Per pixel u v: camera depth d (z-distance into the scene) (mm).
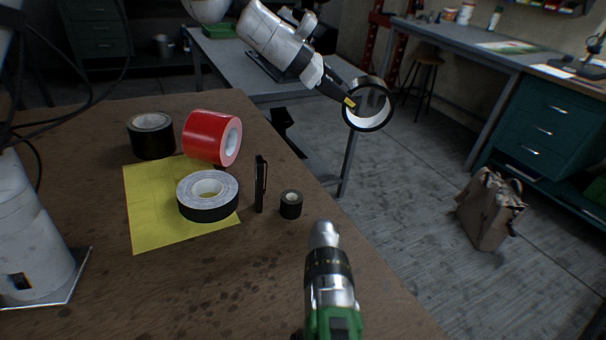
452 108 3279
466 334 1433
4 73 1722
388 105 604
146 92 3080
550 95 1874
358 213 2003
